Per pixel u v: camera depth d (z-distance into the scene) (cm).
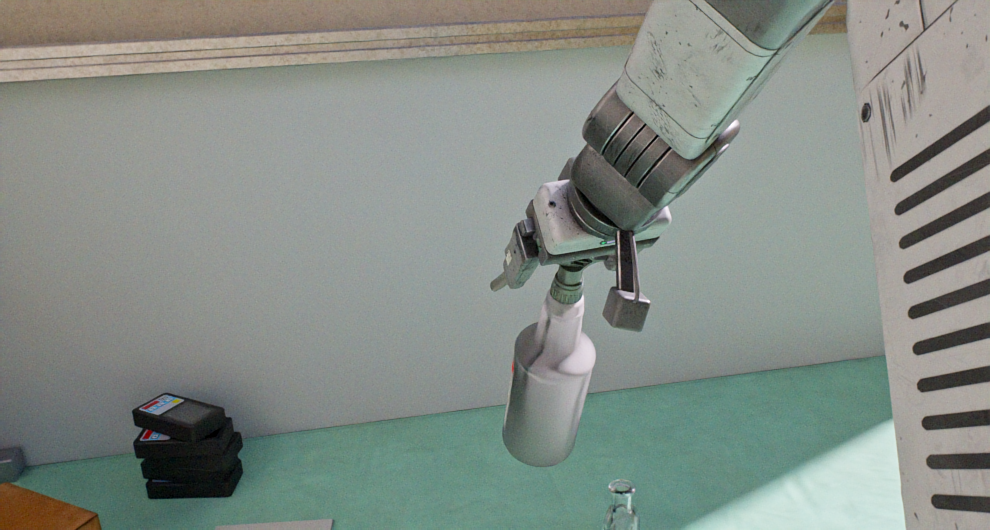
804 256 129.9
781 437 117.1
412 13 111.6
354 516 103.9
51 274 109.0
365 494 108.2
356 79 107.7
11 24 102.1
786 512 101.2
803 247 129.3
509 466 113.0
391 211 114.7
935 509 14.6
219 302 114.7
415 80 109.1
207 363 117.4
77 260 109.0
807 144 123.2
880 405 124.3
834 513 100.6
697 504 103.4
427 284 119.6
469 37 105.5
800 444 115.2
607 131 47.9
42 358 112.7
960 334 13.9
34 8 102.0
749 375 135.0
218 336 116.3
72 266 109.2
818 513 100.8
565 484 108.5
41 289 109.5
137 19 104.9
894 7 16.3
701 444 116.2
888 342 16.3
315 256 114.9
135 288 111.8
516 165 115.8
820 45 118.1
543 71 111.9
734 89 36.0
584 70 112.9
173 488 108.3
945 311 14.4
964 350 13.8
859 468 109.3
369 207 114.0
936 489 14.6
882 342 138.7
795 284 131.4
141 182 107.1
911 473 15.4
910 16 15.7
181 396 111.1
